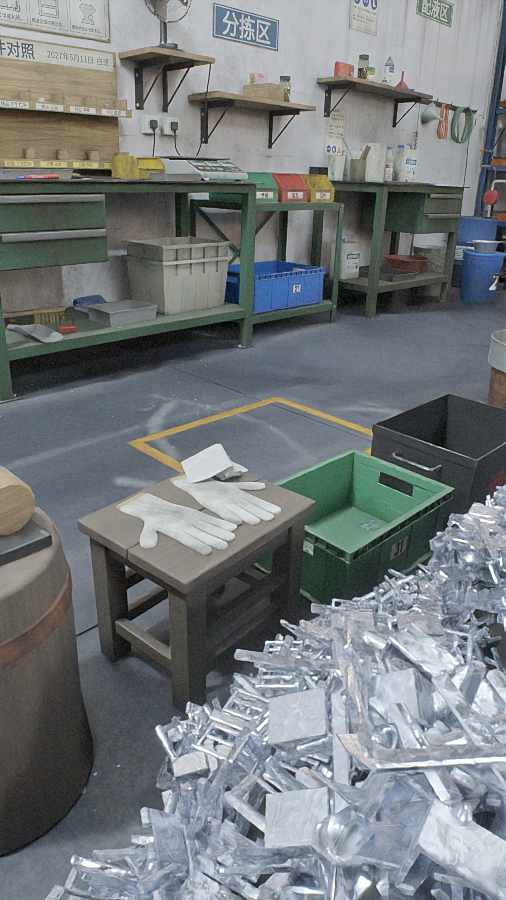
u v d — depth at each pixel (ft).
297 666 1.859
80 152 9.269
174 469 6.083
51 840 2.636
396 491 5.034
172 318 9.336
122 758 3.048
